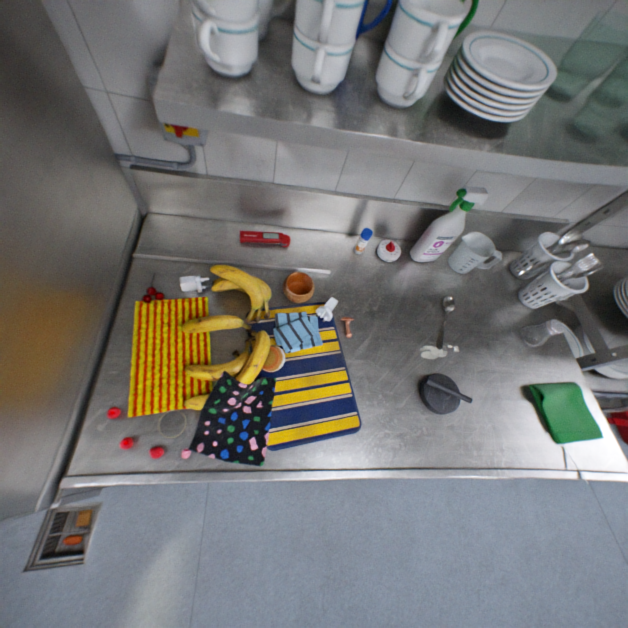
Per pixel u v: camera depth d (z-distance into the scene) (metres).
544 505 1.560
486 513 1.495
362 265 0.946
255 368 0.658
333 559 1.311
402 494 1.468
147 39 0.558
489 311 0.948
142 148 0.742
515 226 0.970
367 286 0.913
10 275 0.445
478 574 1.381
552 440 0.791
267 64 0.460
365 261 0.955
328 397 0.740
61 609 1.132
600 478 0.756
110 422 0.643
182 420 0.667
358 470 0.670
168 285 0.807
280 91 0.436
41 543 1.215
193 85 0.407
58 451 0.578
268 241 0.910
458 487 1.525
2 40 0.431
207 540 1.269
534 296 0.940
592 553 1.504
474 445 0.751
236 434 0.669
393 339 0.847
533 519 1.521
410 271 0.967
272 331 0.793
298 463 0.667
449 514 1.465
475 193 0.753
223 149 0.744
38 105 0.487
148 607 1.162
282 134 0.424
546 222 0.957
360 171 0.804
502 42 0.484
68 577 1.166
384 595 1.289
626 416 1.788
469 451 0.742
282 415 0.704
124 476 0.596
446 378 0.792
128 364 0.701
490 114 0.464
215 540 1.273
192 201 0.864
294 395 0.729
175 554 1.234
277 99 0.426
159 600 1.173
